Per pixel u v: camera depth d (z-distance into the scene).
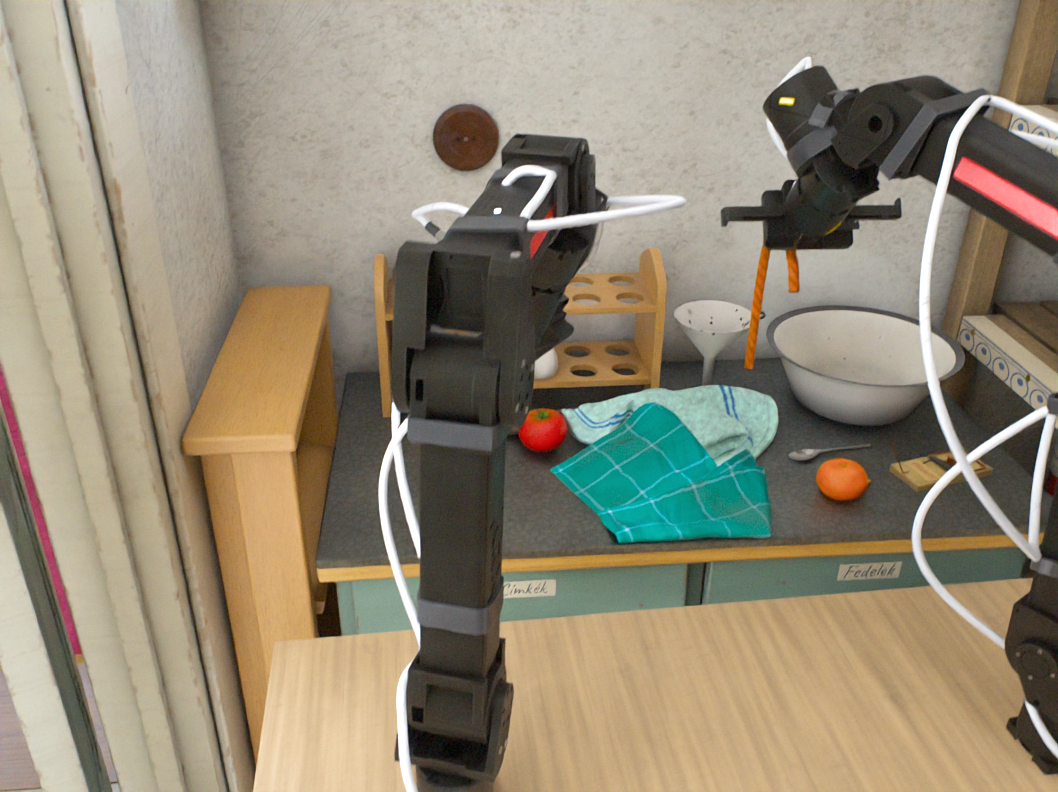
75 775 1.017
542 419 1.128
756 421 1.187
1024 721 0.826
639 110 1.189
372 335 1.301
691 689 0.892
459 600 0.684
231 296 1.194
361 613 1.019
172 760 1.011
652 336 1.201
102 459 0.834
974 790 0.797
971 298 1.299
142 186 0.818
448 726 0.721
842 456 1.139
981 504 1.054
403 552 0.972
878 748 0.834
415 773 0.807
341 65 1.133
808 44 1.170
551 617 1.045
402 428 0.744
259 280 1.250
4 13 0.673
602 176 1.225
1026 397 1.170
